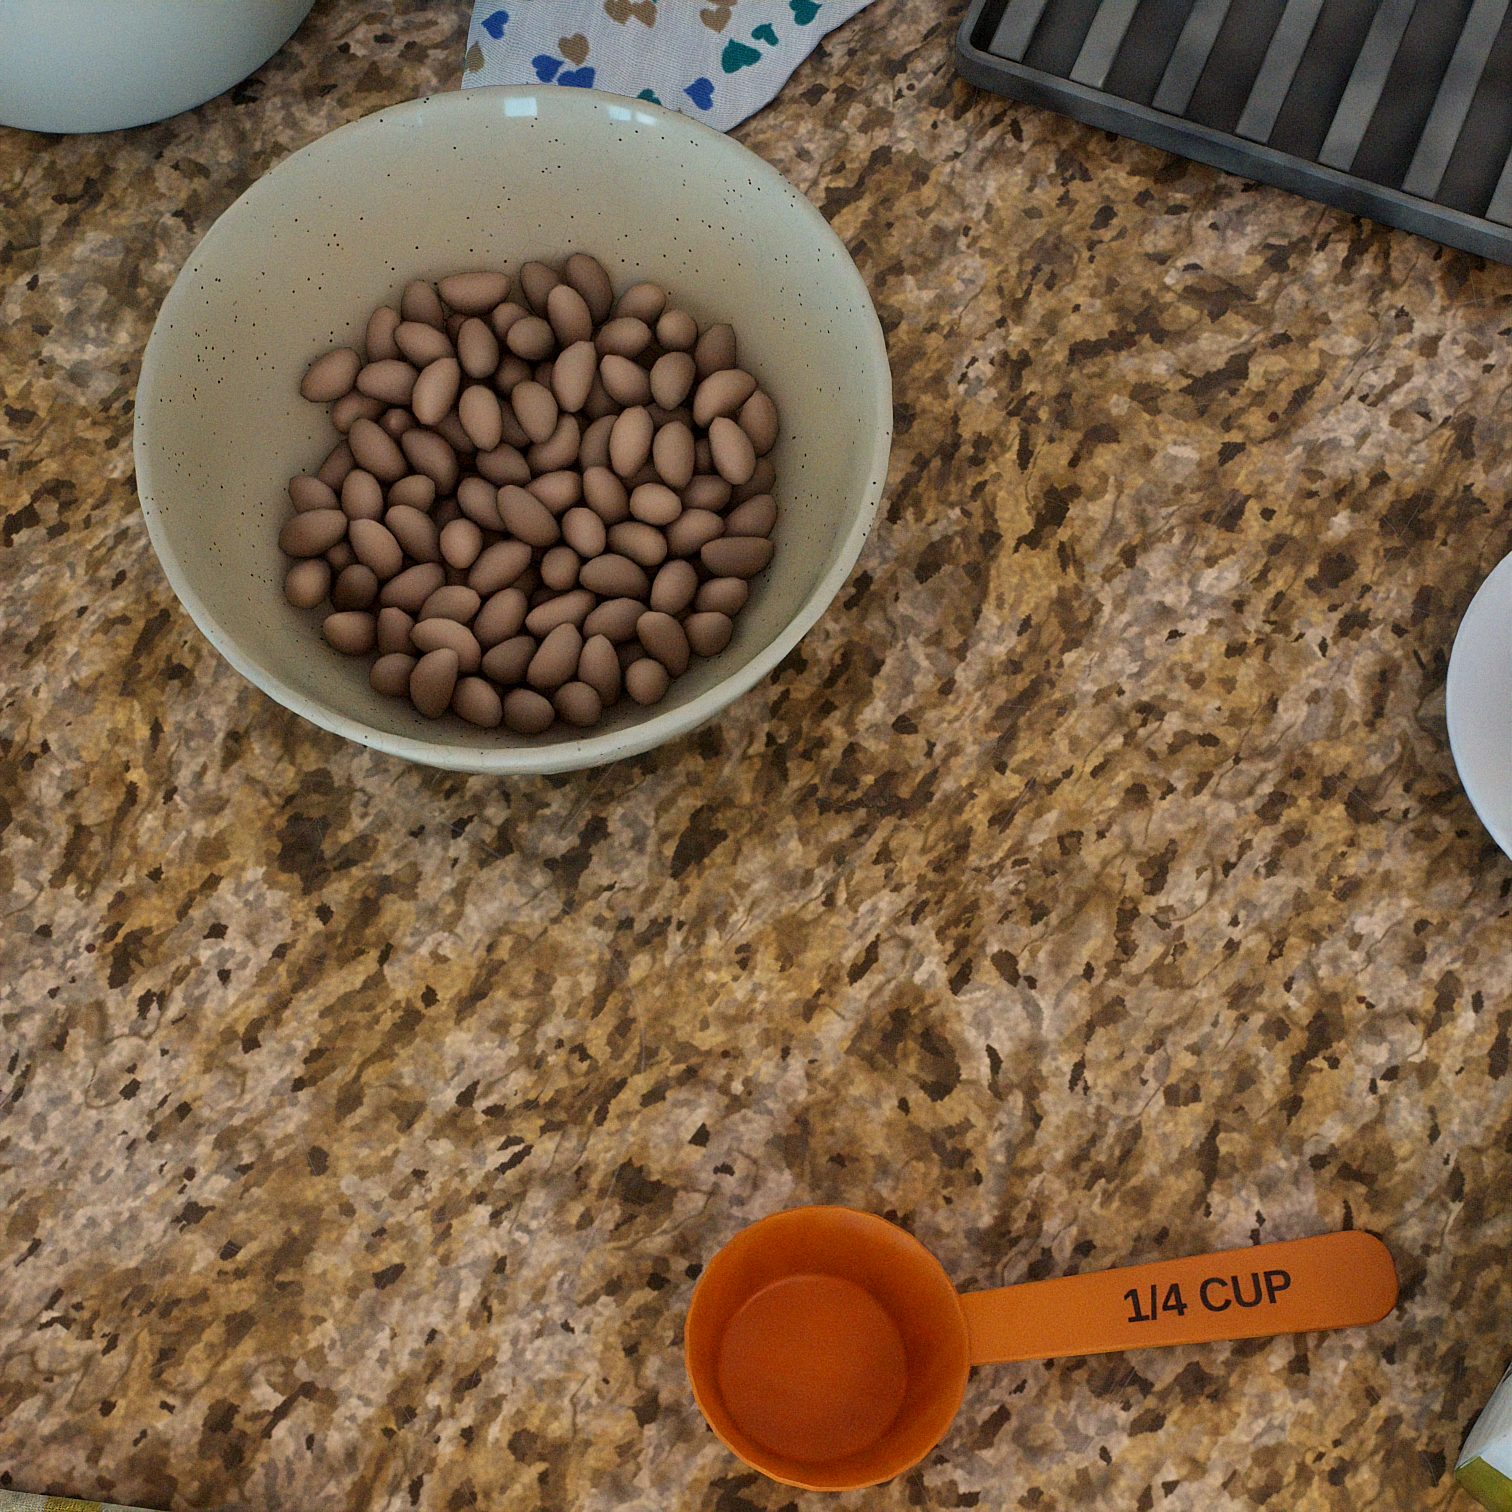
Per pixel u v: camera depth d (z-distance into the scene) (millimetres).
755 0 646
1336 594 605
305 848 587
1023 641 602
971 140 638
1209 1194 566
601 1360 556
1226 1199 565
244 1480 548
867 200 634
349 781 592
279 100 641
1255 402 619
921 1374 548
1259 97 628
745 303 585
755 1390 547
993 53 632
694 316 594
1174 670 600
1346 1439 551
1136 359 622
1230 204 634
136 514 610
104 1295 559
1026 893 585
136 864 586
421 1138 569
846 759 594
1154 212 633
